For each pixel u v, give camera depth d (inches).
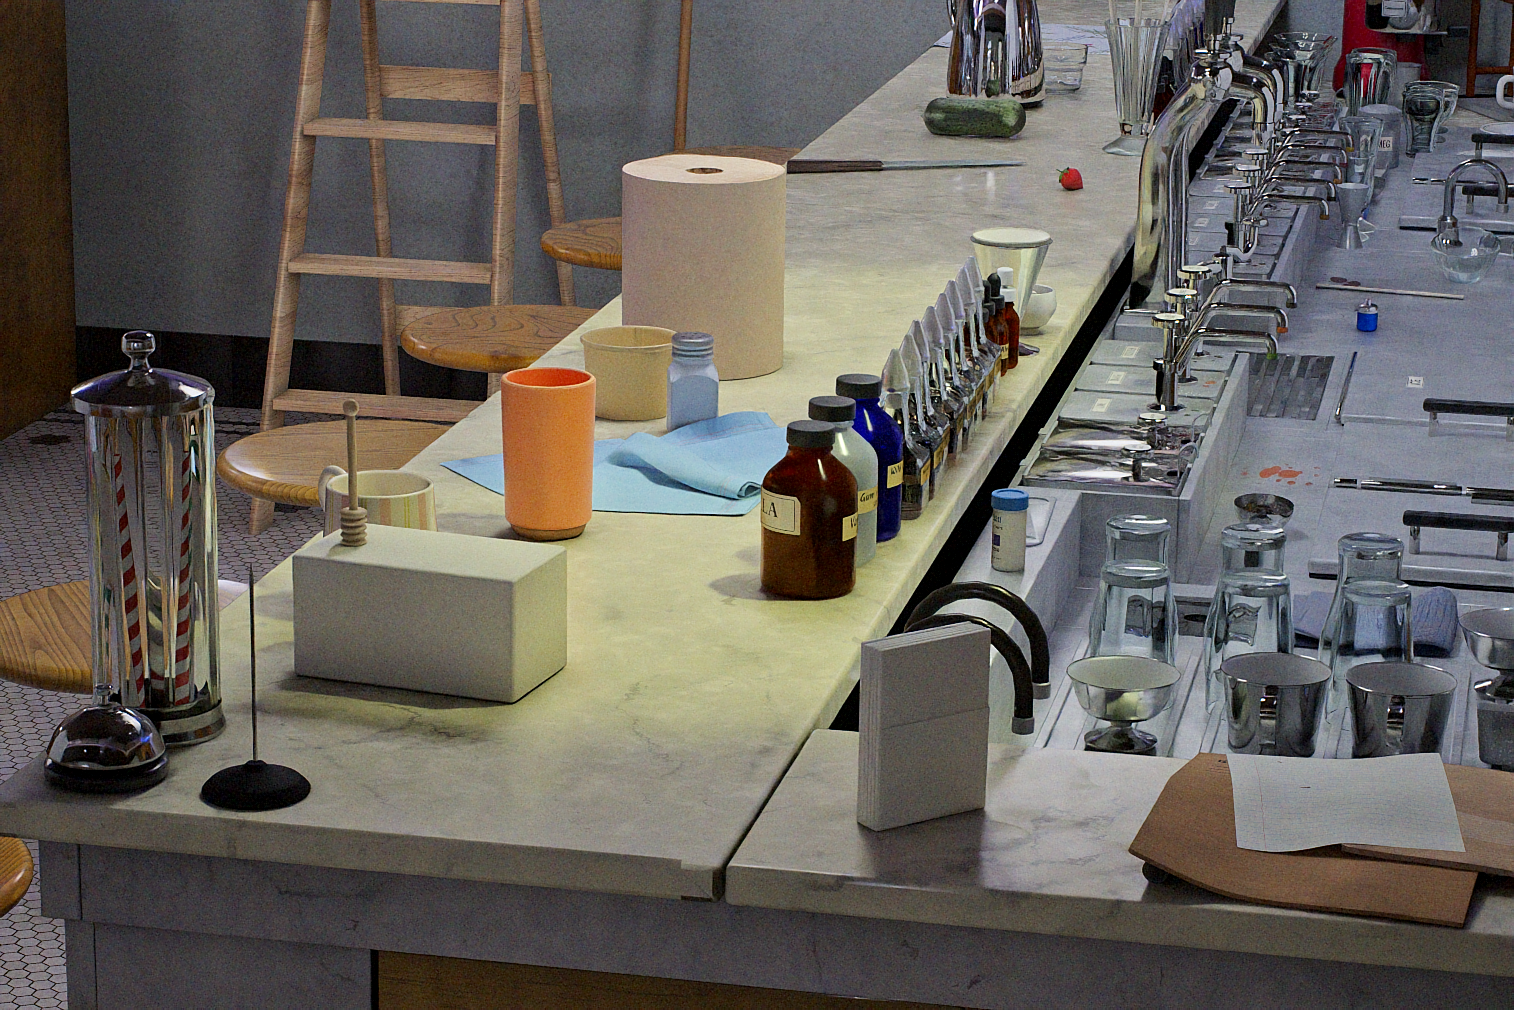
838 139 201.09
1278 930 89.62
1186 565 138.49
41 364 291.41
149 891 97.20
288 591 115.20
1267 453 158.39
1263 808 95.70
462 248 289.28
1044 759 100.62
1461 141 240.17
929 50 235.57
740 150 258.46
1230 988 91.44
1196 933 90.09
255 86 289.52
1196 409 150.58
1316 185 183.95
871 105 212.99
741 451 132.24
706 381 134.27
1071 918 90.69
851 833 94.71
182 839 95.36
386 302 281.28
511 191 258.19
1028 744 120.12
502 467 130.27
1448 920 88.97
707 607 114.20
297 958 97.30
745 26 279.94
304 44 259.87
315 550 106.18
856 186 186.95
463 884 95.20
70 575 249.17
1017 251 147.50
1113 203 183.35
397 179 288.97
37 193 288.30
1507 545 139.49
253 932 96.85
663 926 94.30
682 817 95.69
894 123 206.73
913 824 95.44
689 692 105.89
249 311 294.44
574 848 93.34
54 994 178.82
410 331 199.53
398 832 94.28
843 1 277.84
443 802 96.53
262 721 102.77
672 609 113.93
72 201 295.29
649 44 281.89
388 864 94.28
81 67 292.22
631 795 97.28
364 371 293.36
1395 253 202.63
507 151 256.93
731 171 145.13
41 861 97.66
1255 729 117.98
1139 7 194.91
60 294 294.21
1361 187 203.97
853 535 115.34
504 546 106.89
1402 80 254.99
